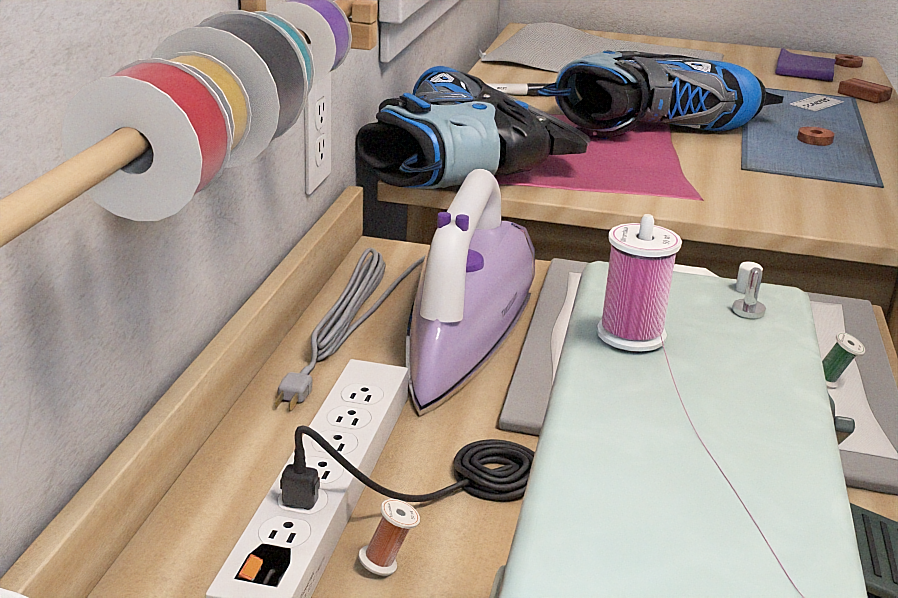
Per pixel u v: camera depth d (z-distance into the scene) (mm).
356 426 823
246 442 851
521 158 1224
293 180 1035
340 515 744
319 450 792
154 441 754
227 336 883
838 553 316
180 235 800
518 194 1238
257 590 656
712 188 1288
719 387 399
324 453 789
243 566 670
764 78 1778
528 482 349
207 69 573
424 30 1492
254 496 790
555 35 1918
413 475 823
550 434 367
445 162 1179
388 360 979
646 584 300
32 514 649
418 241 1306
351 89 1184
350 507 769
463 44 1786
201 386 824
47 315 634
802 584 303
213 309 883
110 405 728
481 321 960
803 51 1972
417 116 1184
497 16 2088
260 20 638
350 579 715
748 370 412
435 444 862
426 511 784
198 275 843
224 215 878
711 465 354
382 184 1251
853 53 1987
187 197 535
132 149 516
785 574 307
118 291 717
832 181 1332
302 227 1083
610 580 301
